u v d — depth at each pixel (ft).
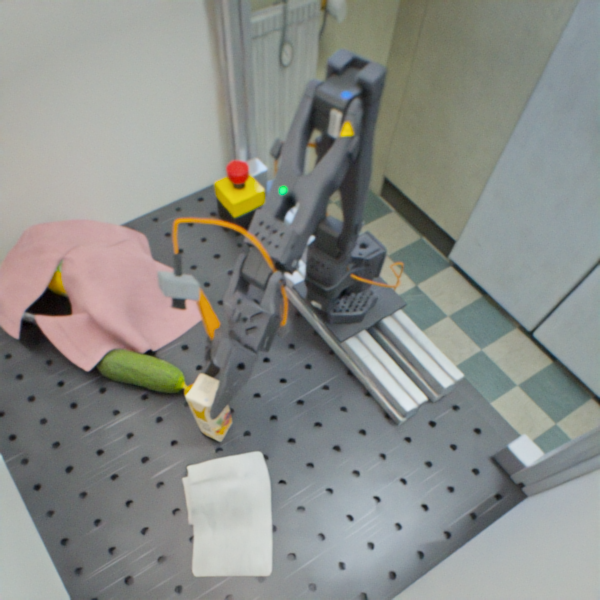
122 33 1.461
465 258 5.311
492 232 4.798
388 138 5.391
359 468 1.597
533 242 4.456
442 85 4.434
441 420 1.672
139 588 1.436
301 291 1.704
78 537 1.497
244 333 1.130
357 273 1.506
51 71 1.437
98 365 1.615
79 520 1.519
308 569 1.462
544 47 3.532
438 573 1.323
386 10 4.346
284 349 1.787
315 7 3.743
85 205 1.868
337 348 1.738
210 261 1.959
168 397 1.701
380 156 5.662
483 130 4.328
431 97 4.608
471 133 4.450
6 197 1.669
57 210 1.819
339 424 1.663
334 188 0.966
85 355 1.611
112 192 1.889
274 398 1.702
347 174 1.056
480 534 1.484
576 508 0.979
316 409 1.686
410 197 5.609
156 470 1.589
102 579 1.446
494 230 4.763
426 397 1.709
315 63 4.184
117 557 1.473
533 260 4.564
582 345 4.616
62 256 1.552
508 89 3.930
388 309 1.675
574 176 3.803
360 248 1.503
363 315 1.617
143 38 1.504
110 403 1.690
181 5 1.489
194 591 1.434
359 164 1.020
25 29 1.321
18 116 1.485
